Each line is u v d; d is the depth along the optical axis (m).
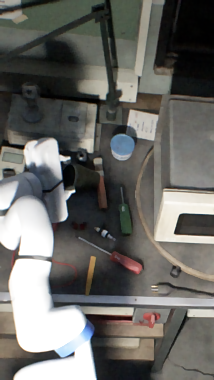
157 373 2.877
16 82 2.129
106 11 1.742
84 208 2.091
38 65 2.113
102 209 2.083
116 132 2.208
